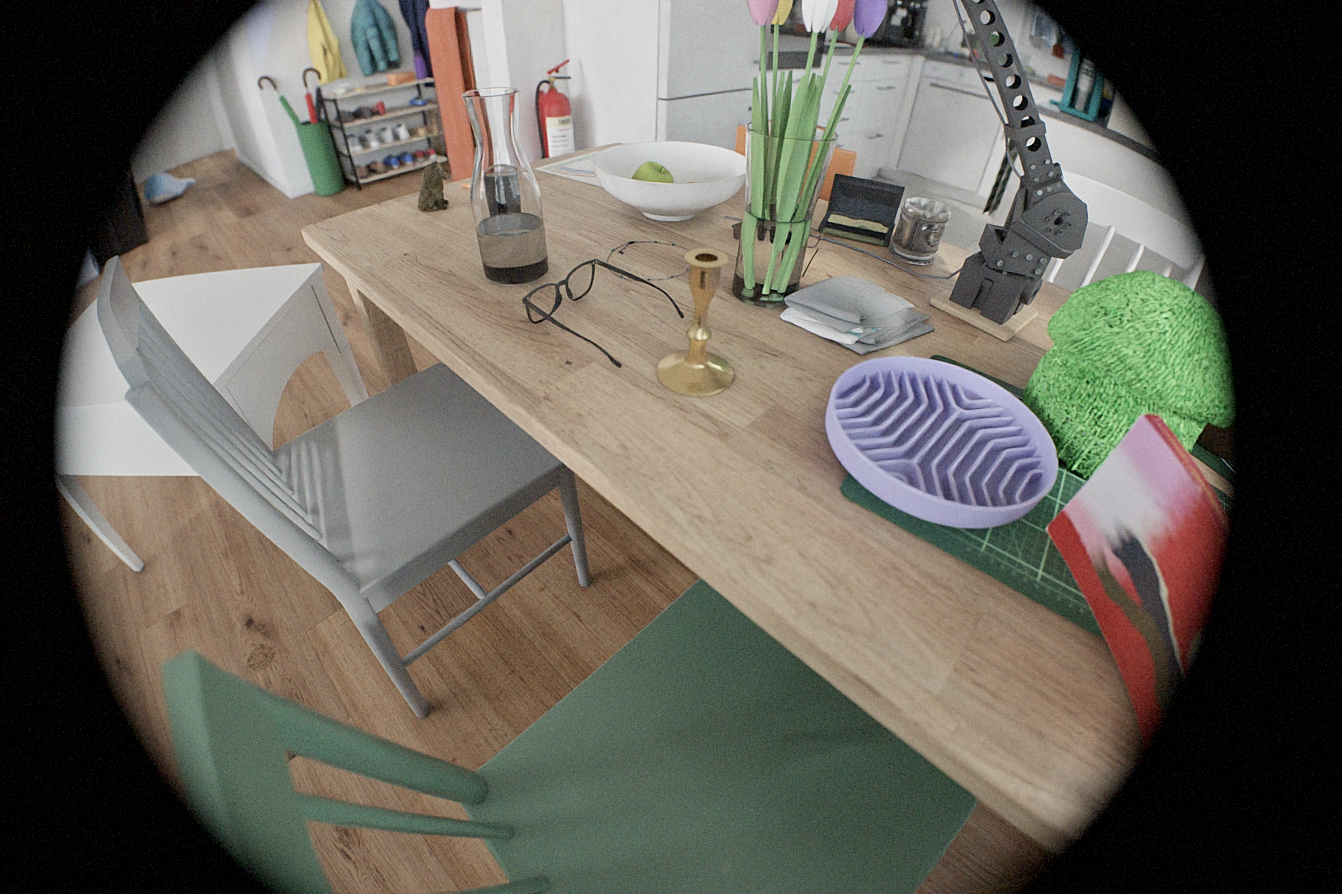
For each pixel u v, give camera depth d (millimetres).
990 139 2975
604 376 583
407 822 323
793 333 655
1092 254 1627
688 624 667
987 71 2786
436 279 754
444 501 809
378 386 1750
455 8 1970
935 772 530
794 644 376
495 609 1160
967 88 2907
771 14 481
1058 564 400
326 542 746
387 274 769
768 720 579
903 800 511
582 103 2166
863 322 627
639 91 1923
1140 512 328
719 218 943
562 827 496
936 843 477
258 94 2827
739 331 657
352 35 2964
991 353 635
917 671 342
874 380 566
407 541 753
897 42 3095
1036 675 336
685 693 602
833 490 463
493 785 524
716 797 520
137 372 383
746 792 523
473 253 821
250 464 673
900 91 3153
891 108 3184
